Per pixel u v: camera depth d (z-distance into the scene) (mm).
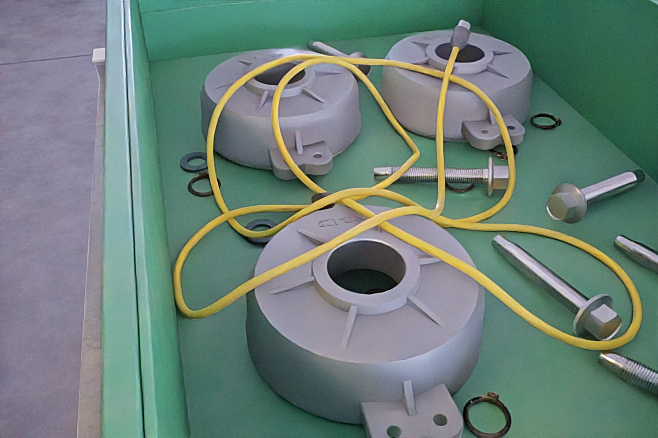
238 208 437
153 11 584
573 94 542
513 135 473
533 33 586
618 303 369
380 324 300
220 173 469
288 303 310
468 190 451
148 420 180
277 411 313
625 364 322
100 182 481
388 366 283
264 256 336
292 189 454
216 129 469
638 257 389
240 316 361
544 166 477
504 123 469
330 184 458
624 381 326
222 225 423
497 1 639
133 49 382
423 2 649
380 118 531
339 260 341
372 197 447
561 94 559
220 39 617
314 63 486
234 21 610
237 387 323
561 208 412
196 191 448
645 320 359
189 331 352
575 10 520
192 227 421
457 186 457
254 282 315
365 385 285
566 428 305
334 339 293
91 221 445
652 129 457
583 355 340
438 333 296
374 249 341
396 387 288
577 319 336
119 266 229
